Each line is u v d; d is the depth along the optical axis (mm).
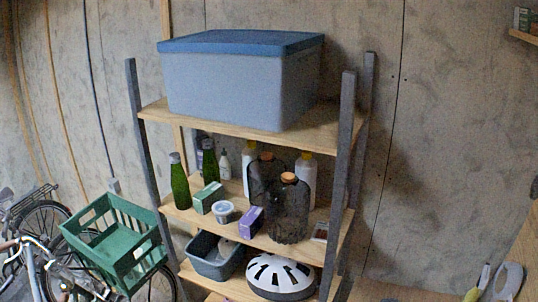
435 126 807
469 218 866
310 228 934
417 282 1060
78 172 1819
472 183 819
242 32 847
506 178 758
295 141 680
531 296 530
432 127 812
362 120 782
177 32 1027
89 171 1734
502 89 671
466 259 928
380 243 1055
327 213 995
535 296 508
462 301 887
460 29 662
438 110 784
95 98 1380
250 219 887
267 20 881
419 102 800
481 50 658
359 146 907
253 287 1072
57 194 2214
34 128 1928
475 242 887
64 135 1689
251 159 993
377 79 826
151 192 989
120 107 1330
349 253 1134
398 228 998
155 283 2014
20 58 1657
